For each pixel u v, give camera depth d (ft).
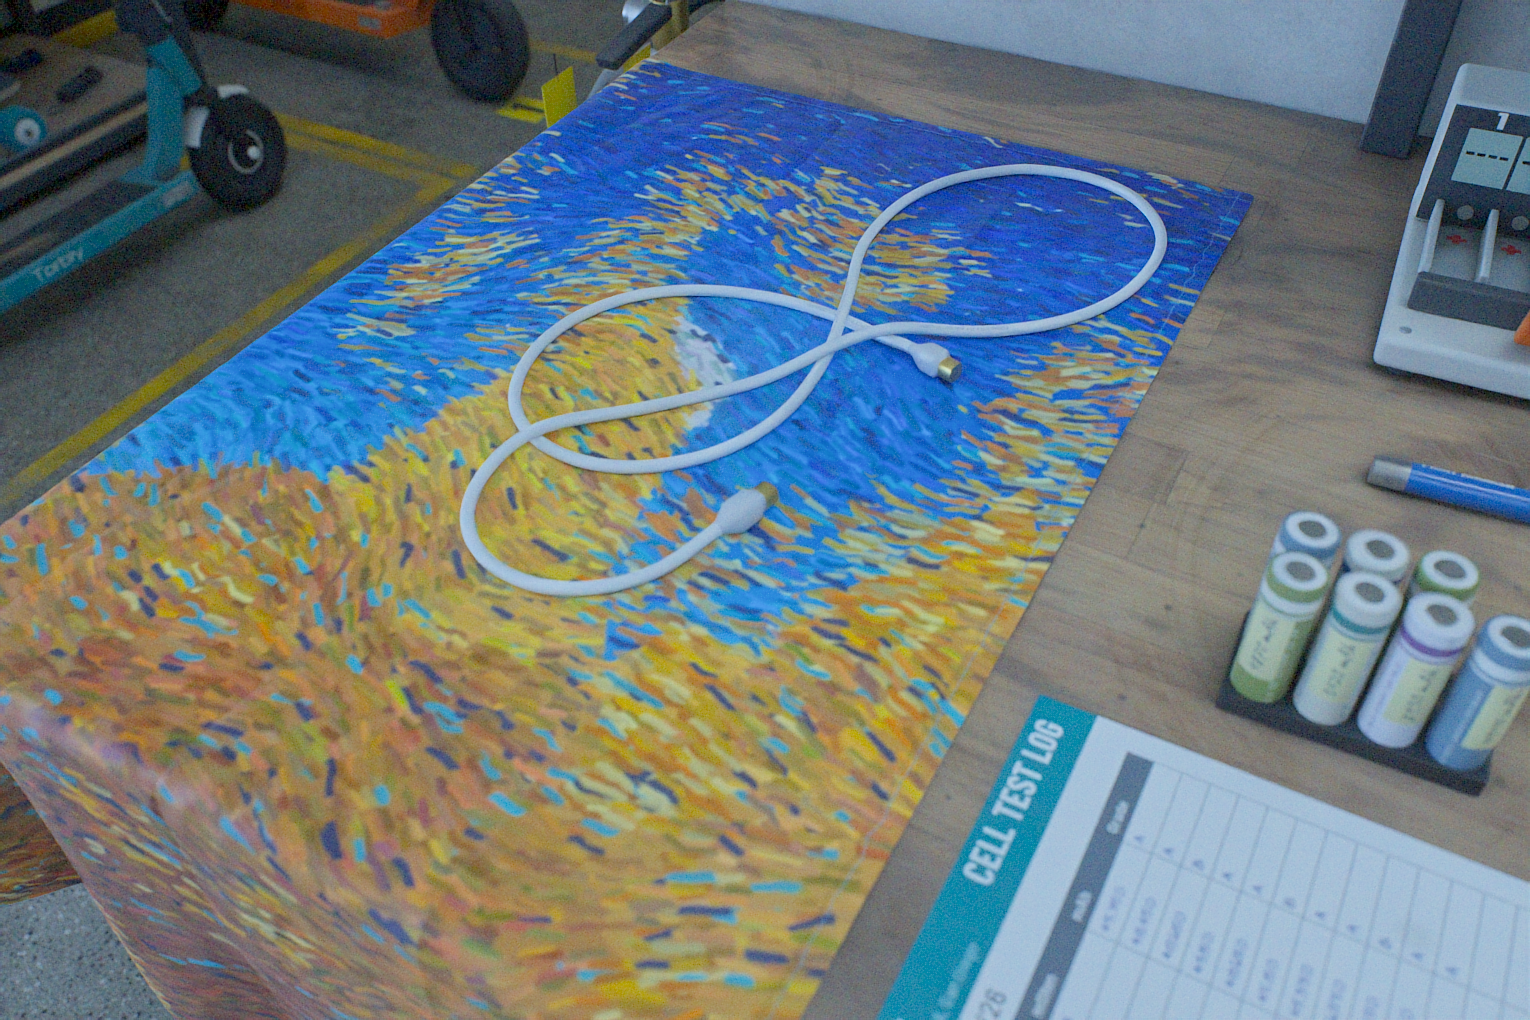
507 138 9.083
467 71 9.378
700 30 3.243
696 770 1.624
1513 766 1.598
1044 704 1.685
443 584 1.871
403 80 9.803
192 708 1.716
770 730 1.666
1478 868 1.496
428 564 1.902
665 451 2.070
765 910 1.483
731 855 1.535
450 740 1.669
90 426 6.879
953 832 1.554
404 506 1.994
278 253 8.077
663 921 1.477
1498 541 1.877
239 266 7.981
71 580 1.902
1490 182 2.258
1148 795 1.580
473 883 1.511
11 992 4.579
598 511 1.973
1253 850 1.521
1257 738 1.640
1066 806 1.573
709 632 1.790
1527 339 2.045
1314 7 2.719
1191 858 1.517
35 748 1.741
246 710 1.713
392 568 1.897
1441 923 1.449
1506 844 1.520
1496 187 2.259
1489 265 2.158
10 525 1.982
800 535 1.923
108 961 4.654
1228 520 1.925
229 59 10.167
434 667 1.759
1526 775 1.588
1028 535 1.909
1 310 6.992
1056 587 1.838
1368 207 2.547
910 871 1.518
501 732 1.676
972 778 1.609
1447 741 1.547
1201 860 1.514
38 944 4.710
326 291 2.426
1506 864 1.501
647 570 1.849
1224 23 2.828
